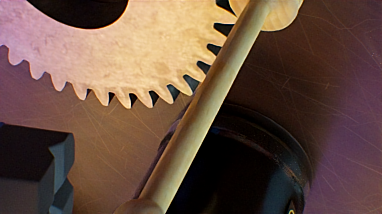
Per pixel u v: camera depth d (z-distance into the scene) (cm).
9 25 25.7
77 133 31.6
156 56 23.6
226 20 21.2
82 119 30.7
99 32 23.9
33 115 32.1
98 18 24.4
